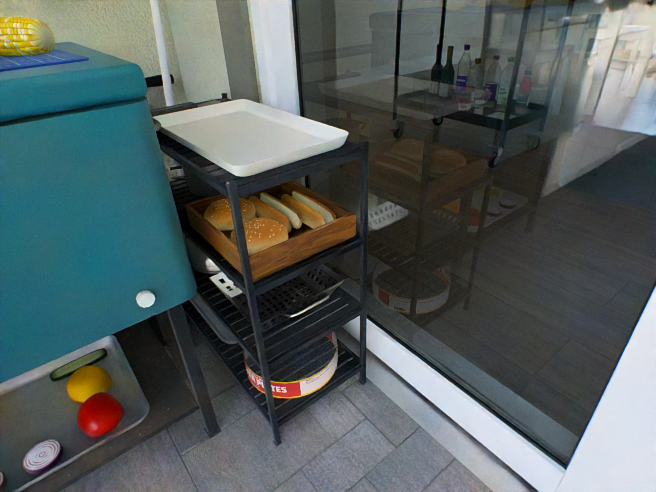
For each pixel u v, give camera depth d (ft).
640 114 9.499
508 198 6.138
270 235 2.366
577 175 6.142
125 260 1.998
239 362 3.351
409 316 4.055
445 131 8.957
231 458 2.898
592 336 3.744
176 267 2.187
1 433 2.691
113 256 1.953
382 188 6.597
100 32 3.938
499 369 3.467
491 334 3.811
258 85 3.324
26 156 1.587
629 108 9.949
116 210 1.878
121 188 1.853
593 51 16.424
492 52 9.105
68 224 1.776
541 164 7.197
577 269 4.602
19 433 2.686
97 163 1.751
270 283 2.278
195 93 4.411
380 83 13.462
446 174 6.978
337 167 4.219
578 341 3.699
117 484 2.773
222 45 3.554
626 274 4.494
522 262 4.752
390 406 3.206
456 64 15.949
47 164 1.641
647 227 5.302
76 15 3.775
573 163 6.107
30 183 1.630
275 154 2.267
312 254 2.477
